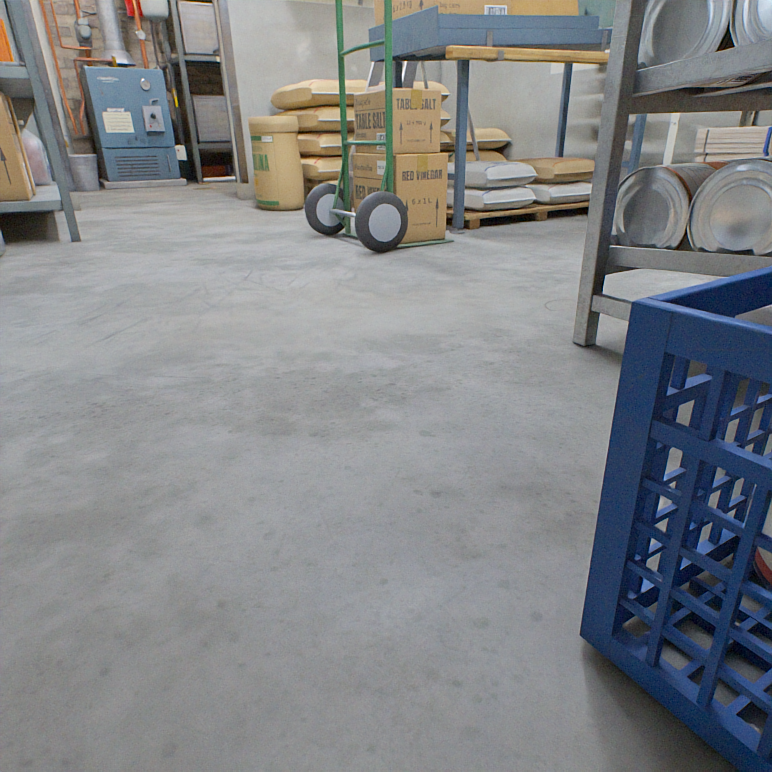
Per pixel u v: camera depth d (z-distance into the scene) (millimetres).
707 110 1052
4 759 385
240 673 438
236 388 933
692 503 345
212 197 3922
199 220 2846
